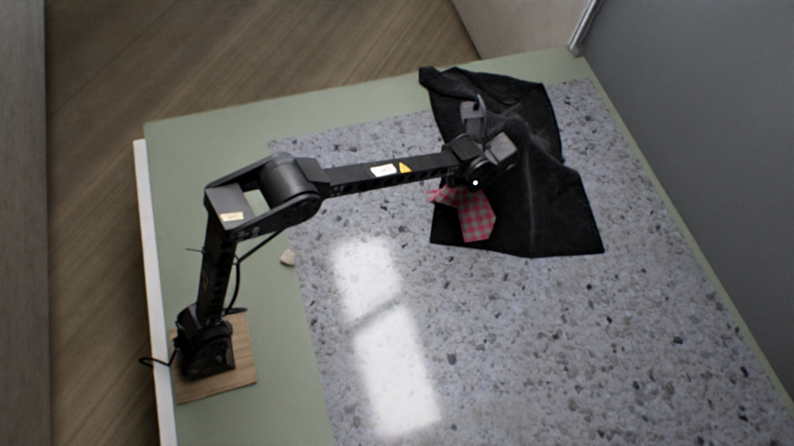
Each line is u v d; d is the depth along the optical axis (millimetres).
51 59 2287
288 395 1012
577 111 1395
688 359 1101
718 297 1172
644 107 1295
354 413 1003
